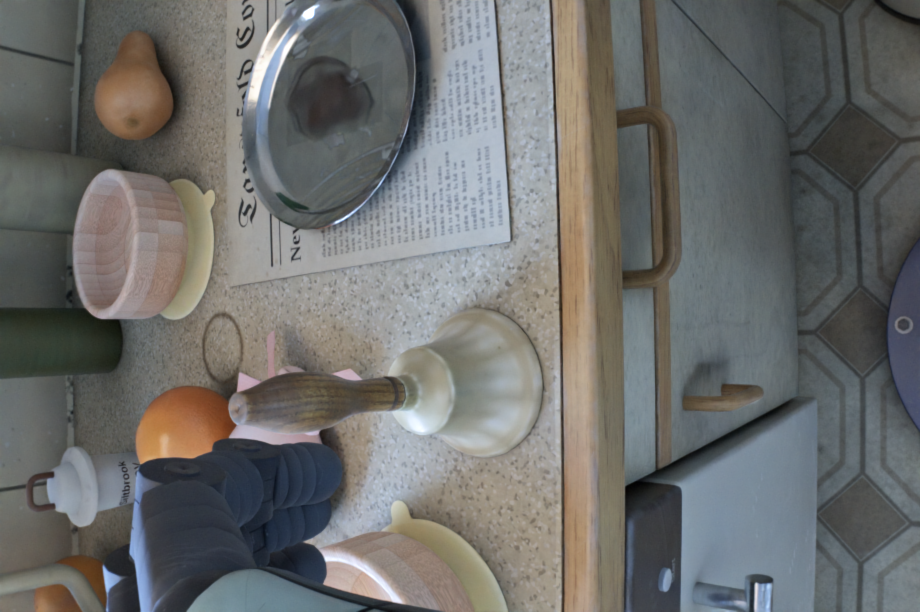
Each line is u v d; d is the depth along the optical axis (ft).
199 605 0.216
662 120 1.483
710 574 1.843
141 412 2.037
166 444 1.507
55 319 1.959
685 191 1.936
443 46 1.334
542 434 1.195
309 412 0.906
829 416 3.534
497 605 1.230
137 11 2.134
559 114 1.186
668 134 1.476
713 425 2.080
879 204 3.399
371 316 1.448
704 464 1.854
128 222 1.921
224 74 1.804
